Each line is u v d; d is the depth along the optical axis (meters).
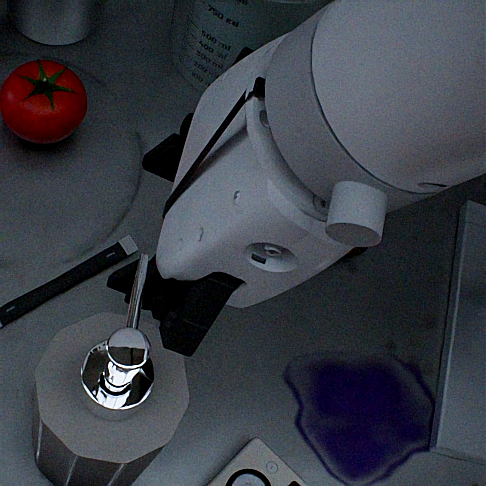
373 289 0.638
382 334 0.626
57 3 0.604
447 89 0.244
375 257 0.649
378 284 0.641
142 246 0.611
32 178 0.612
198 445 0.567
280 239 0.332
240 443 0.574
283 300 0.619
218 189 0.351
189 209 0.372
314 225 0.327
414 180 0.285
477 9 0.225
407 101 0.256
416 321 0.636
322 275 0.633
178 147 0.455
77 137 0.631
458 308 0.631
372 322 0.628
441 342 0.635
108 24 0.675
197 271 0.371
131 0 0.688
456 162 0.269
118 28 0.675
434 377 0.623
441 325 0.640
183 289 0.419
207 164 0.369
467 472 0.601
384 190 0.296
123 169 0.630
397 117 0.263
